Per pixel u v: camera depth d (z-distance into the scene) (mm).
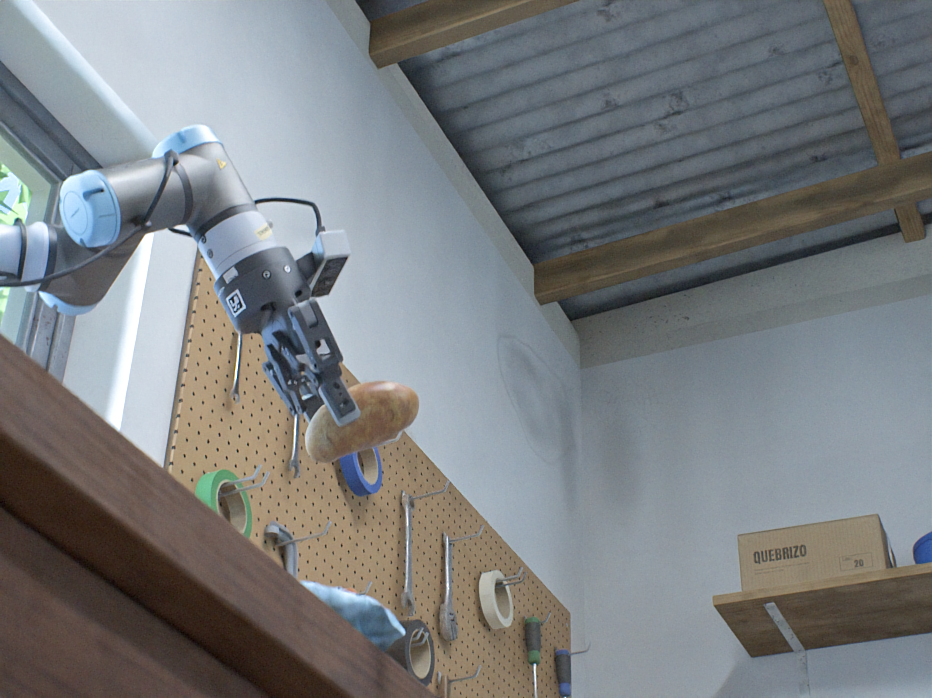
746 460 3732
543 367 3799
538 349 3793
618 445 3906
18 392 745
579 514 3816
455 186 3489
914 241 3863
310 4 2953
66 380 2163
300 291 1356
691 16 3308
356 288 2872
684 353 3971
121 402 2094
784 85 3490
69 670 801
